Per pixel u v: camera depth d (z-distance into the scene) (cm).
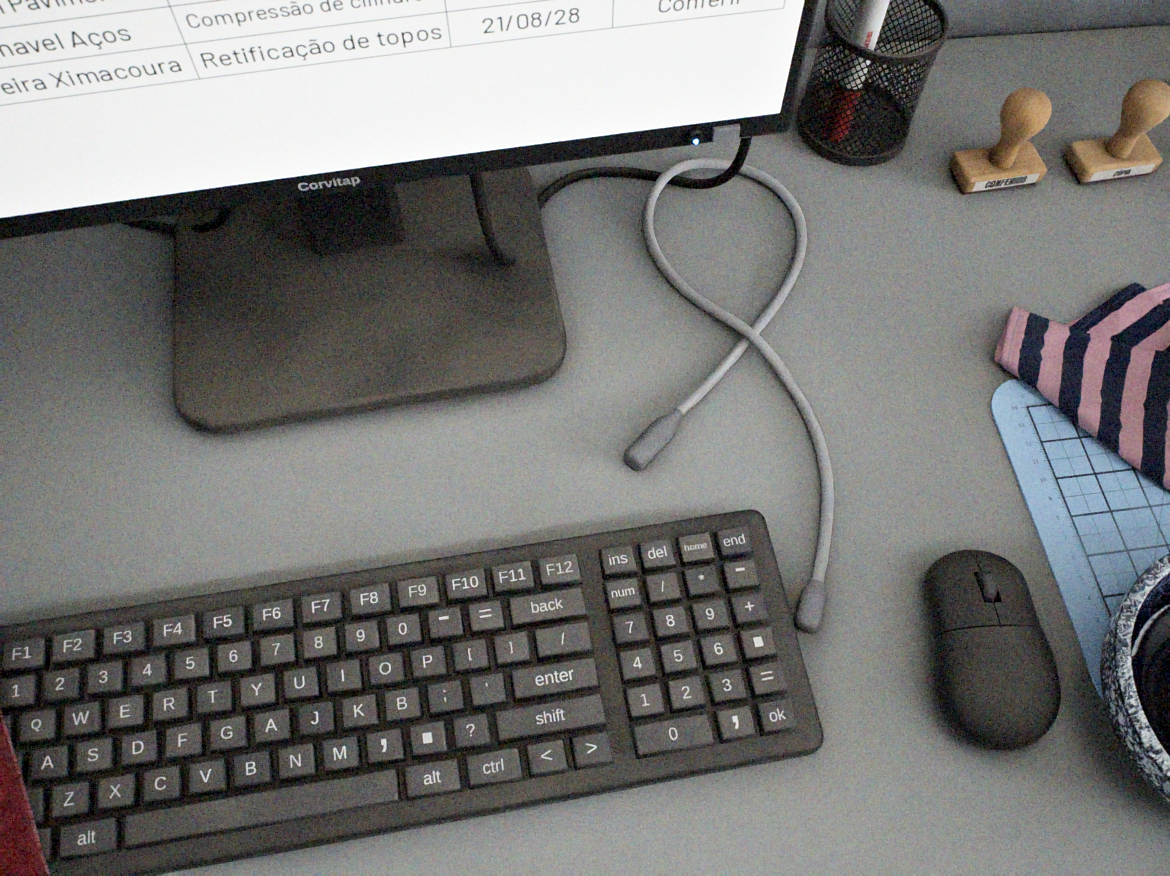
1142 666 53.4
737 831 50.0
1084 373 62.5
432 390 59.9
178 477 58.5
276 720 49.7
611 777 49.8
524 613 52.7
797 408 62.1
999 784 51.5
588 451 60.2
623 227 68.8
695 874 49.0
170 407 60.8
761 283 66.8
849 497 59.3
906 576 56.9
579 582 54.0
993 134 74.4
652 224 68.2
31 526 56.7
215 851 47.5
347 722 49.8
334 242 63.6
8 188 49.7
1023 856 49.8
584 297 65.8
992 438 61.5
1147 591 51.2
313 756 49.1
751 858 49.4
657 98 53.0
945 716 51.9
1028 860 49.7
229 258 64.4
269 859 48.6
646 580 53.8
